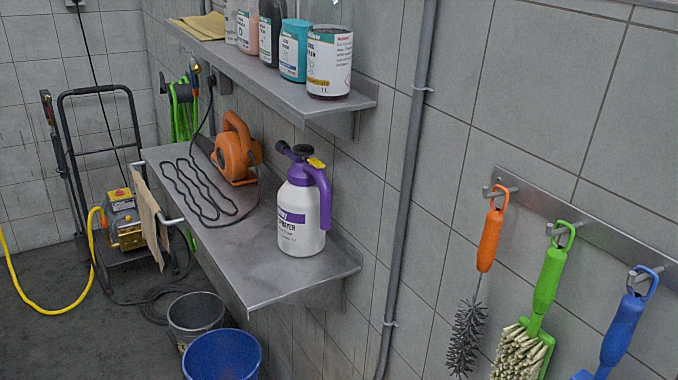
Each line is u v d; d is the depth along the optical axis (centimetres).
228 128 153.1
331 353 150.3
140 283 254.1
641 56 57.8
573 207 69.3
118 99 262.9
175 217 294.5
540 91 70.0
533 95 71.1
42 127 249.3
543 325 79.1
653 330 64.0
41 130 249.7
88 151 252.6
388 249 111.4
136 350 216.8
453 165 88.0
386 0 93.0
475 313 84.8
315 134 127.7
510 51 72.6
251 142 144.3
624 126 61.3
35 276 254.5
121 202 249.4
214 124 194.3
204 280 258.6
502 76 74.8
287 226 120.8
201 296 219.2
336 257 125.8
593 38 62.0
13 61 230.7
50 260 266.0
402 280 109.5
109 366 208.7
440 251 96.3
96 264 265.2
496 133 78.3
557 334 77.1
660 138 58.1
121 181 283.3
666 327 62.5
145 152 171.1
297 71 107.8
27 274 255.5
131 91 254.6
